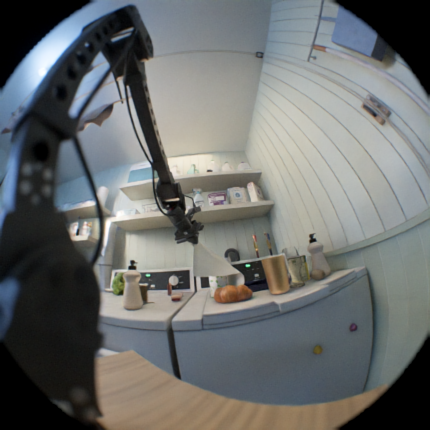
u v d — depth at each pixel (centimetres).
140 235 111.6
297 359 20.8
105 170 149.2
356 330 21.1
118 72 14.0
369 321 21.2
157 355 22.3
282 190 90.3
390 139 16.8
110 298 49.7
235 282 49.7
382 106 13.8
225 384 19.0
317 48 20.5
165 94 87.7
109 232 97.7
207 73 76.2
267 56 58.3
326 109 38.1
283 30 30.9
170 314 31.5
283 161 82.9
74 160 118.9
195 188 123.8
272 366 20.7
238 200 109.2
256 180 122.3
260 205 97.4
